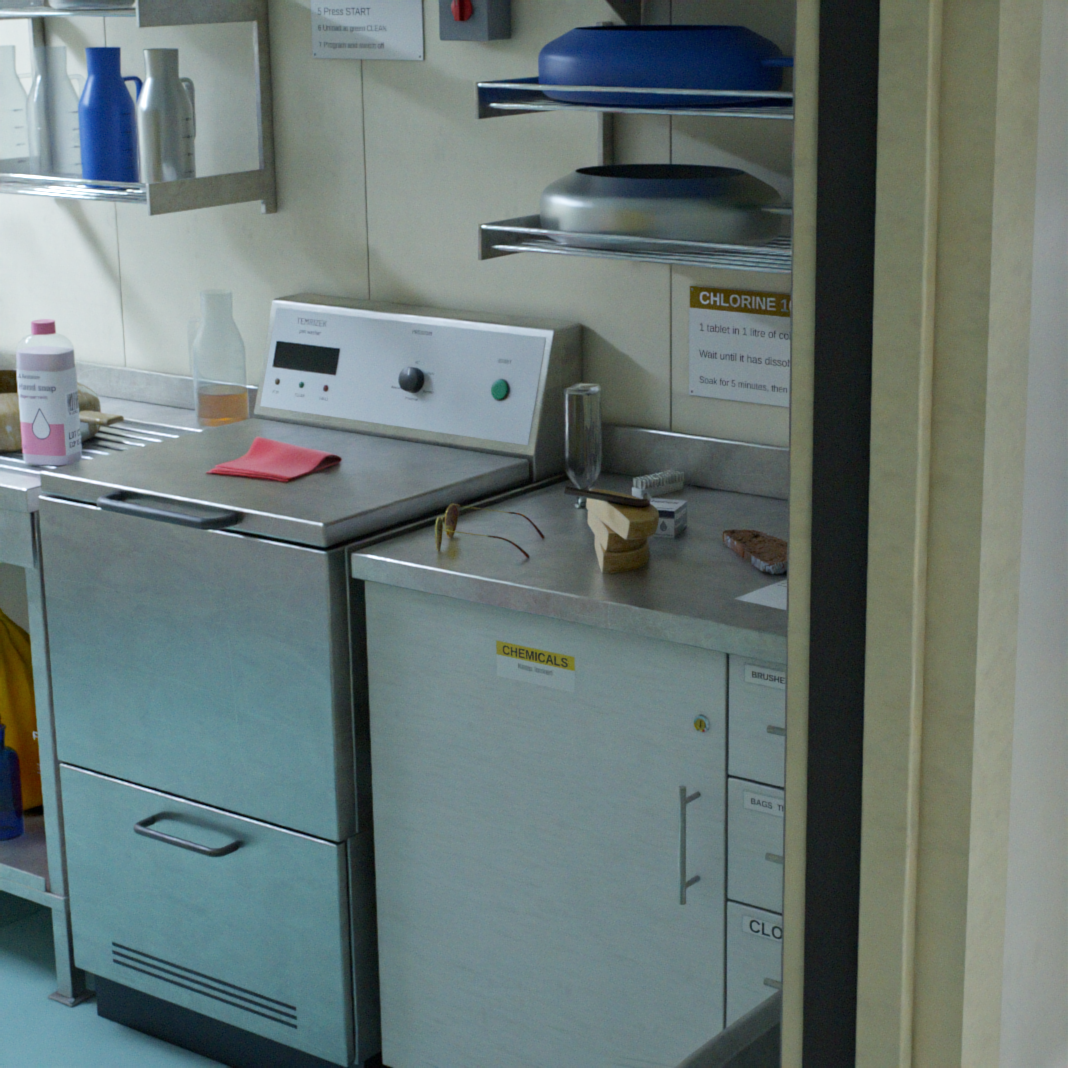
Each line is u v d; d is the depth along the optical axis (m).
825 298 1.073
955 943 1.110
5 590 4.563
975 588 1.061
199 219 4.005
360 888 3.296
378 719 3.195
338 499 3.258
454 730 3.111
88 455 3.784
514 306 3.622
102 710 3.494
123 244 4.136
